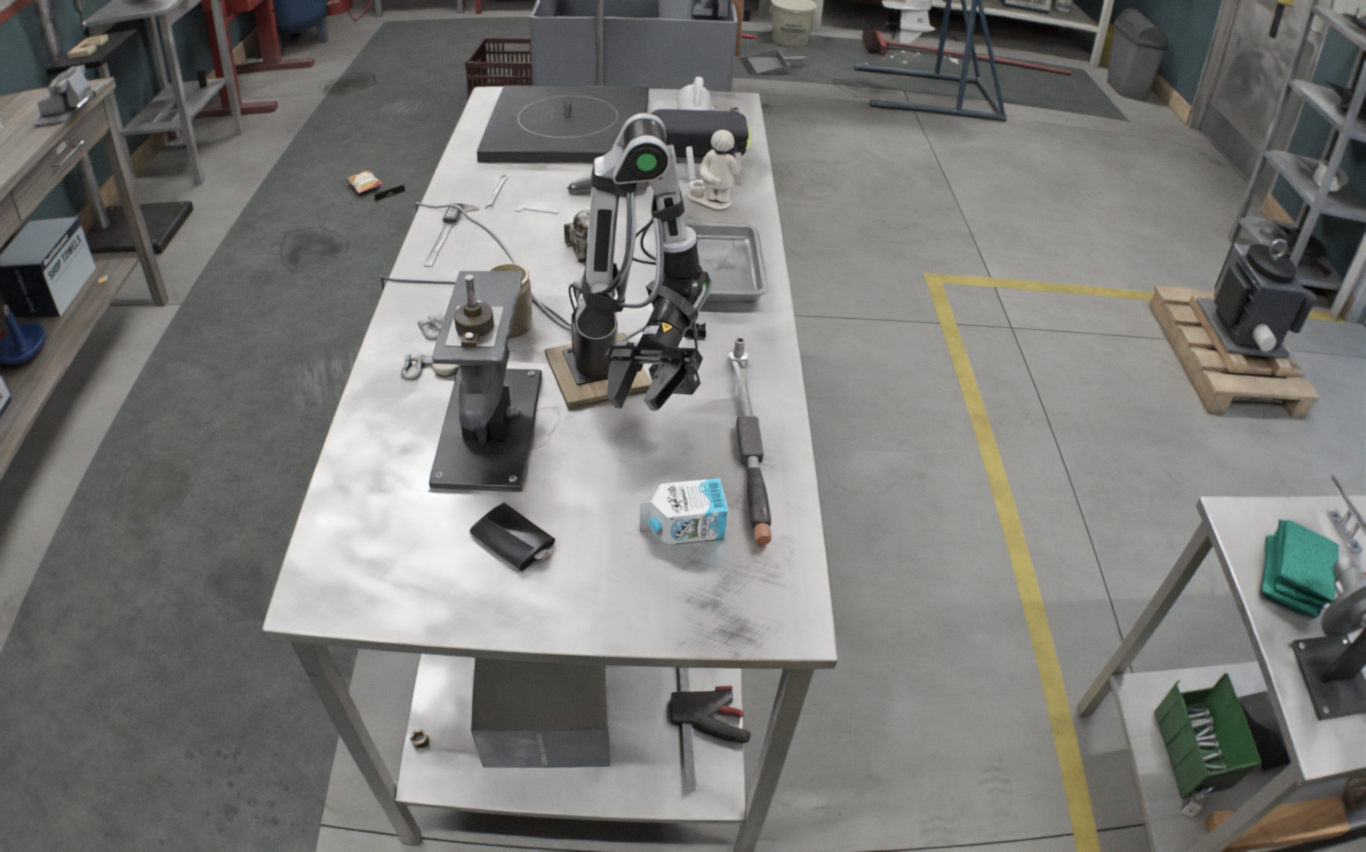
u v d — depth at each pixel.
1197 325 3.047
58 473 2.434
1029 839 1.795
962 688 2.082
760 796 1.511
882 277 3.282
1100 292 3.306
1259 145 4.041
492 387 1.334
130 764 1.800
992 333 3.077
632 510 1.330
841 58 4.835
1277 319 2.748
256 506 2.398
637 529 1.305
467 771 1.640
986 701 2.055
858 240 3.453
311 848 1.720
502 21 5.106
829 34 5.118
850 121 4.227
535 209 1.903
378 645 1.154
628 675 1.814
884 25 5.323
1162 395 2.885
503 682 1.611
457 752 1.667
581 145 2.062
